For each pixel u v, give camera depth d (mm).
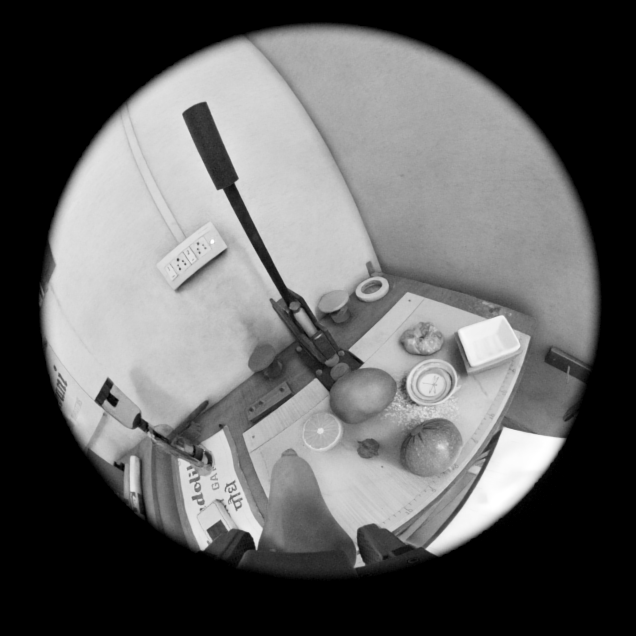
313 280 655
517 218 230
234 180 171
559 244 154
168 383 480
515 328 296
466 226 365
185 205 394
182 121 280
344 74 248
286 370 569
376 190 530
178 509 214
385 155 408
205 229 414
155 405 461
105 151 160
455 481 162
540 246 206
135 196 300
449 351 336
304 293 652
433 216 433
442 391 276
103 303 315
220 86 272
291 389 492
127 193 280
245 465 344
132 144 215
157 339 440
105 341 332
